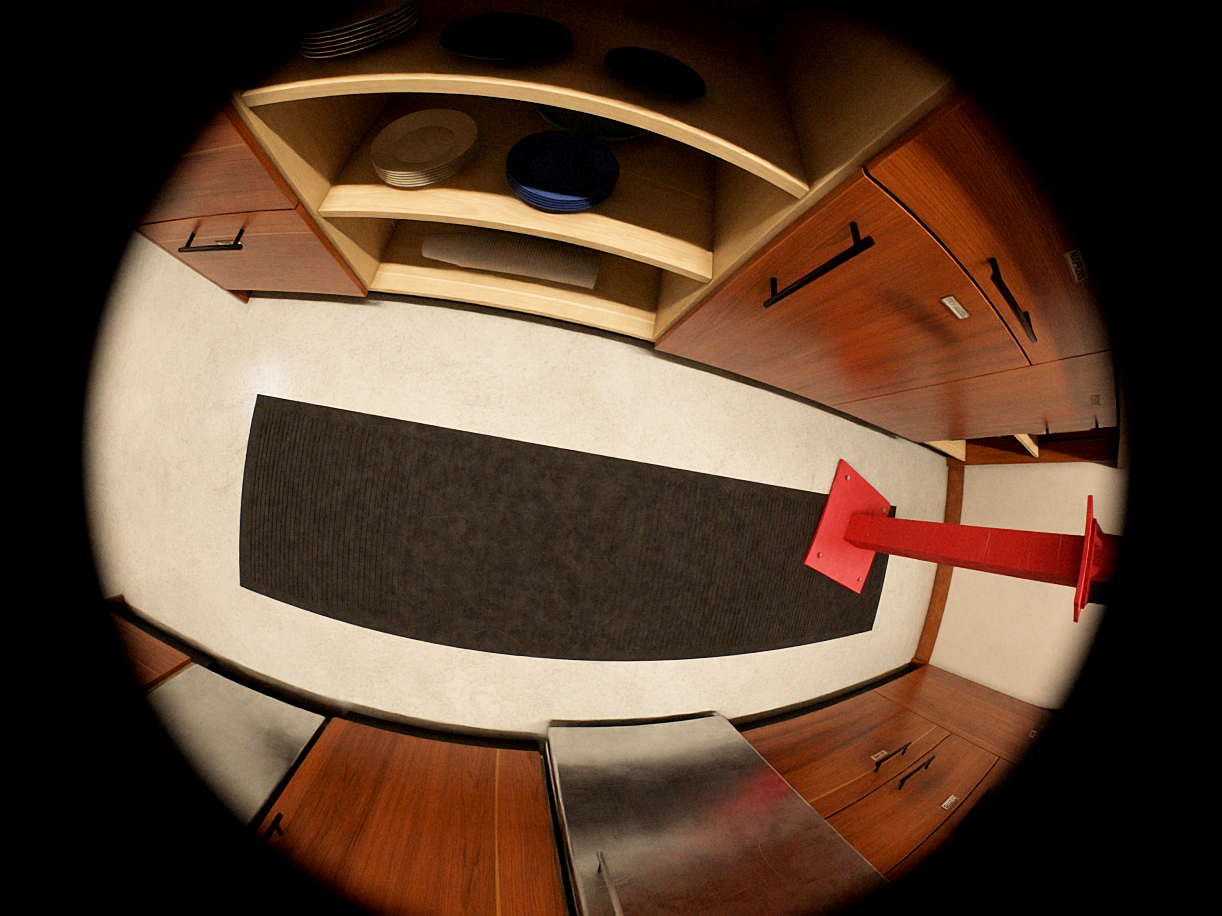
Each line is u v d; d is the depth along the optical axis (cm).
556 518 83.1
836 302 44.0
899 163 18.0
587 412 86.4
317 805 30.6
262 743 37.2
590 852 36.5
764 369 78.4
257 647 59.7
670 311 69.2
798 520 100.5
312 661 64.6
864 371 64.0
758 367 78.1
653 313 79.1
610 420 87.7
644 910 24.6
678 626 89.2
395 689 70.3
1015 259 19.5
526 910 24.3
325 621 67.0
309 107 22.8
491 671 77.2
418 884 24.0
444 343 78.6
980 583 100.4
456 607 75.9
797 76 26.7
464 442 78.8
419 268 66.4
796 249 35.8
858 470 109.5
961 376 49.6
